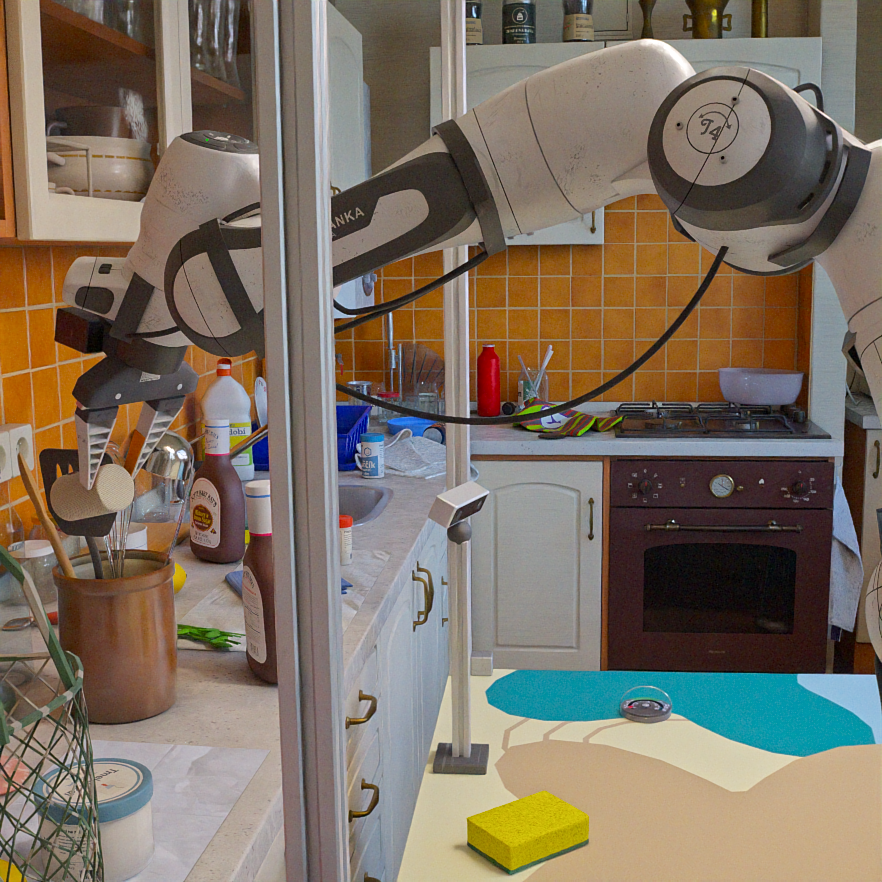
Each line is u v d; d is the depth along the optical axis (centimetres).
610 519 315.4
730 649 317.1
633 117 79.3
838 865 107.3
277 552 58.9
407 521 221.0
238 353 88.5
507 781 126.5
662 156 71.9
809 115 70.0
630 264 360.6
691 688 152.6
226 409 259.2
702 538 313.2
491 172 82.1
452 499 123.2
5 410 176.7
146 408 108.6
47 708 69.5
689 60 320.3
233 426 260.0
